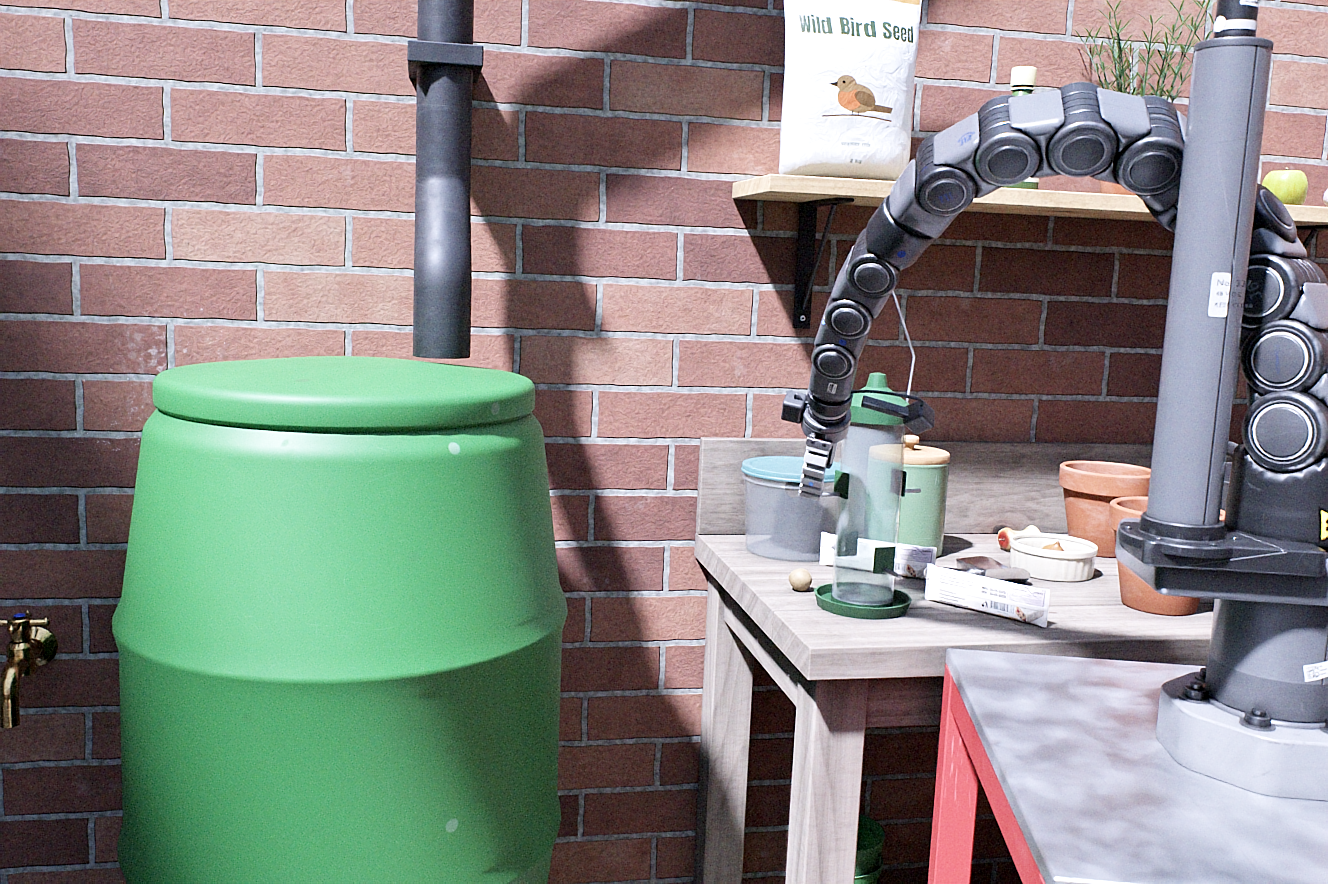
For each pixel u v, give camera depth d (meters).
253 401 1.113
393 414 1.129
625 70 1.589
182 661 1.123
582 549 1.676
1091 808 0.859
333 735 1.118
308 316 1.557
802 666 1.222
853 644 1.216
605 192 1.608
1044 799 0.871
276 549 1.106
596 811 1.740
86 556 1.547
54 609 1.549
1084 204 1.552
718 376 1.677
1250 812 0.864
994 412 1.769
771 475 1.536
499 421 1.220
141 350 1.523
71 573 1.547
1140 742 0.988
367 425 1.121
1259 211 0.917
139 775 1.191
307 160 1.528
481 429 1.198
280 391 1.119
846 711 1.251
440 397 1.156
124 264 1.504
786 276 1.675
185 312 1.526
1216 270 0.857
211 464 1.120
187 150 1.498
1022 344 1.761
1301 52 1.779
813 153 1.528
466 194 1.448
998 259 1.734
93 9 1.454
